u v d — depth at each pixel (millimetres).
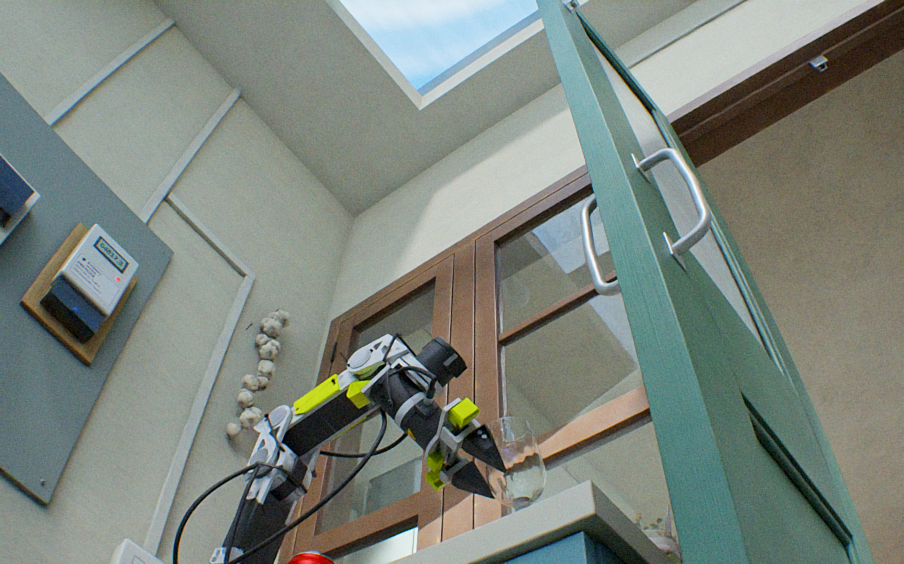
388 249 2124
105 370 1259
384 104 2253
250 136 2166
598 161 658
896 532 3756
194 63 2071
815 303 2713
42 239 1251
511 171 1971
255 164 2116
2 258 1141
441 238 1951
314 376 1861
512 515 501
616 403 1126
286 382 1758
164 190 1666
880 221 2479
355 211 2487
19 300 1141
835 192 2413
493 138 2220
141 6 1943
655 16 2066
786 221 2492
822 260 2590
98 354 1261
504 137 2171
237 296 1733
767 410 556
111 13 1792
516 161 1997
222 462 1437
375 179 2414
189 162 1831
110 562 1068
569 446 1126
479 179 2066
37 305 1159
